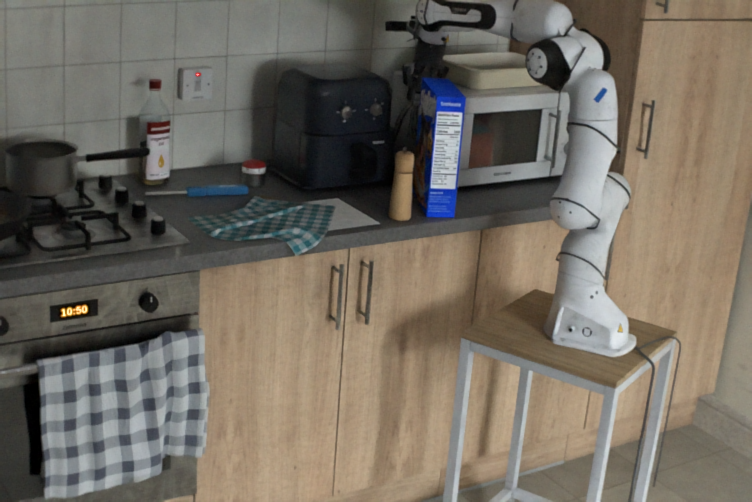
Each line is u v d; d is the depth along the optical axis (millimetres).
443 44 3095
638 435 3873
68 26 2921
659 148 3374
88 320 2560
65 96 2980
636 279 3507
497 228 3141
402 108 3368
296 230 2785
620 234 3404
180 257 2614
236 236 2749
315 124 3027
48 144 2903
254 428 2932
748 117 3543
